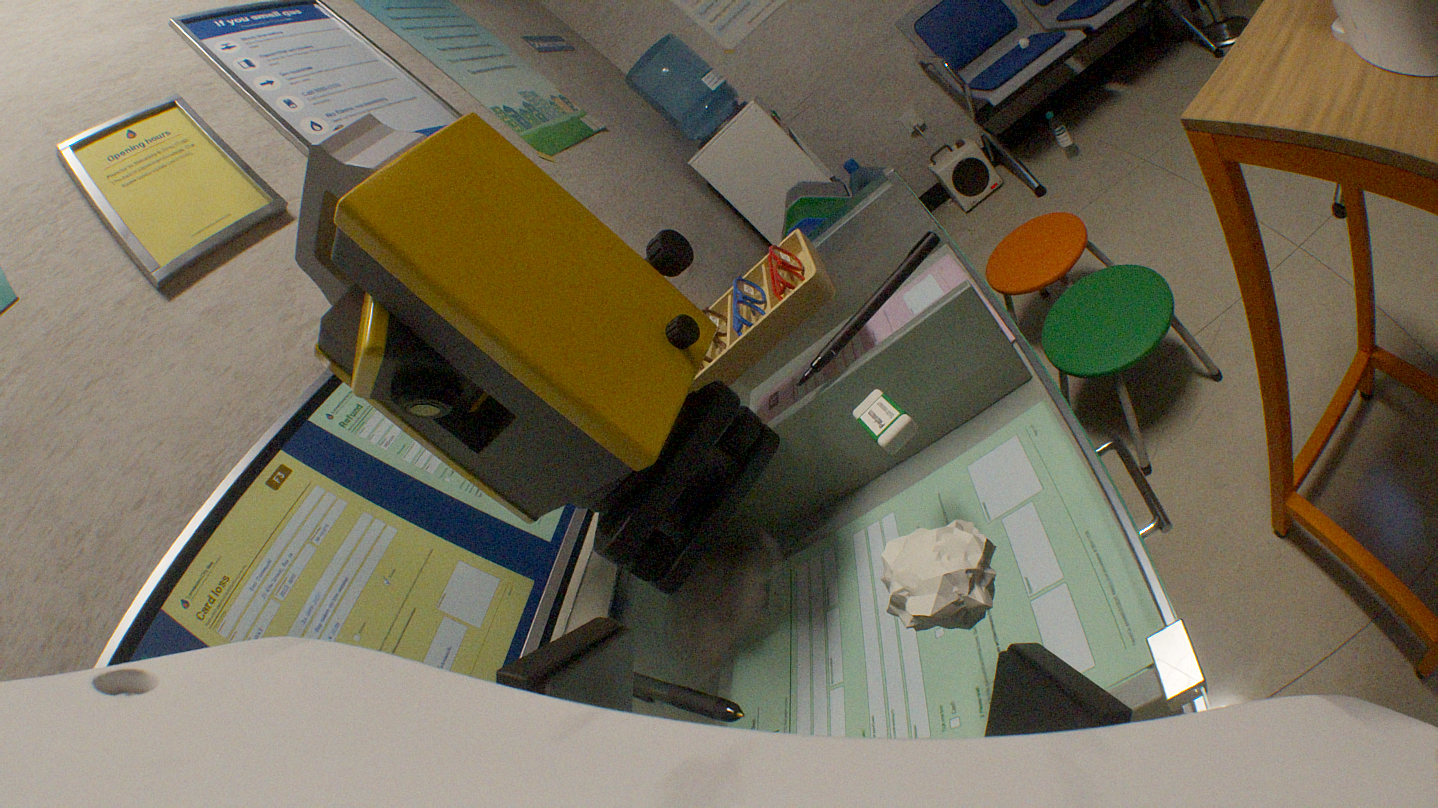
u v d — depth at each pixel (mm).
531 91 1386
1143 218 1290
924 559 180
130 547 283
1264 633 526
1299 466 526
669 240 338
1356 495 468
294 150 643
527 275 272
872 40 2028
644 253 1313
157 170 422
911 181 2396
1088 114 1842
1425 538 297
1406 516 351
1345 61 158
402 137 261
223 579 330
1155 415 962
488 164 278
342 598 387
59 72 268
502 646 435
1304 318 699
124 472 303
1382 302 507
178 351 397
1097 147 1669
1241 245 360
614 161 1517
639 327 310
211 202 486
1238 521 677
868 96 2188
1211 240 1026
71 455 257
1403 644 267
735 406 366
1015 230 1331
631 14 2067
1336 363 594
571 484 335
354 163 239
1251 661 521
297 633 343
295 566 380
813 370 403
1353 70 150
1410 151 103
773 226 1994
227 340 454
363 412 529
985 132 1918
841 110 2245
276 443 446
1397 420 423
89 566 239
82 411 280
